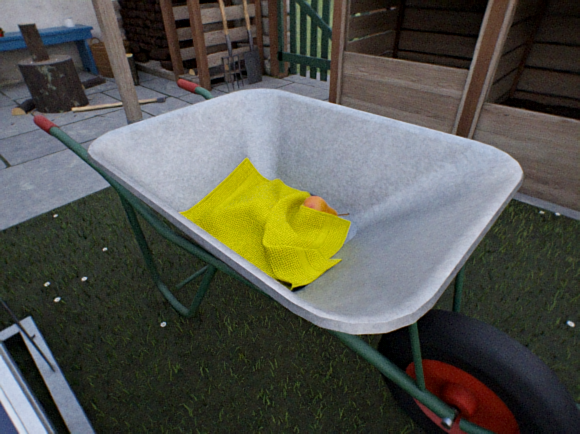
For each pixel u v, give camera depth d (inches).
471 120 64.49
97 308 45.37
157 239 56.54
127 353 39.97
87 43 139.34
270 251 30.98
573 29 69.42
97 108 108.84
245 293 46.87
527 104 77.22
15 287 48.75
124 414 34.53
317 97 113.22
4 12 127.75
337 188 38.84
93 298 46.76
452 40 84.98
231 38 119.84
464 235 20.48
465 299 45.09
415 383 26.96
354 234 35.60
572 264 49.73
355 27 79.18
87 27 136.56
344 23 73.54
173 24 119.09
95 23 149.73
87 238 57.20
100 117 103.44
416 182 33.19
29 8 132.30
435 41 87.72
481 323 24.86
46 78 101.94
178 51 124.21
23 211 63.98
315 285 27.28
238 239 34.65
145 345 40.77
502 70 68.64
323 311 16.00
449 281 17.56
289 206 37.30
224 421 33.77
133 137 35.29
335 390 35.96
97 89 127.74
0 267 52.13
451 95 65.67
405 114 73.82
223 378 37.30
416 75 68.53
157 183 36.54
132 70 126.80
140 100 111.72
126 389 36.56
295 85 124.91
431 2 84.44
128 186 25.78
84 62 148.30
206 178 40.29
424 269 19.14
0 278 50.26
